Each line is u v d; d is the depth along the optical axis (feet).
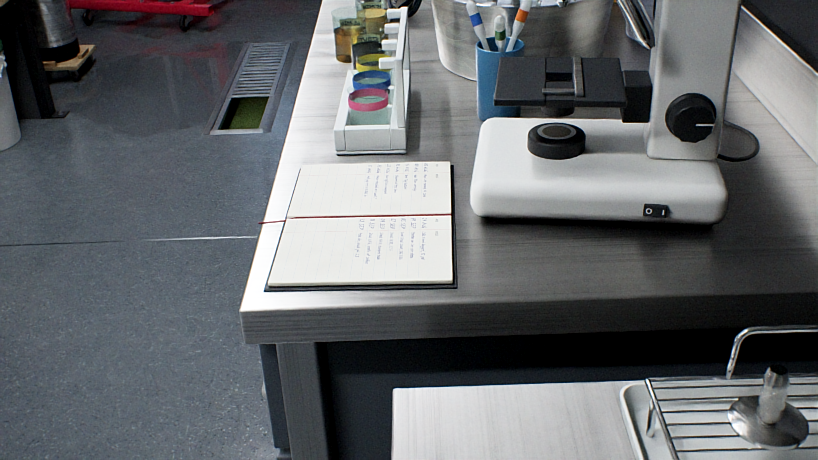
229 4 16.056
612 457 2.118
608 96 2.833
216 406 6.790
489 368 2.872
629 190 2.864
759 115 3.681
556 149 3.021
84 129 11.457
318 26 4.956
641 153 3.055
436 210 3.050
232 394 6.901
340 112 3.609
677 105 2.862
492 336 2.808
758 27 3.781
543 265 2.782
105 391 6.998
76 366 7.283
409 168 3.334
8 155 10.864
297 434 2.937
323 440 2.950
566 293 2.646
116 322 7.786
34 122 11.719
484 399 2.310
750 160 3.337
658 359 2.854
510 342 2.820
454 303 2.635
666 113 2.899
